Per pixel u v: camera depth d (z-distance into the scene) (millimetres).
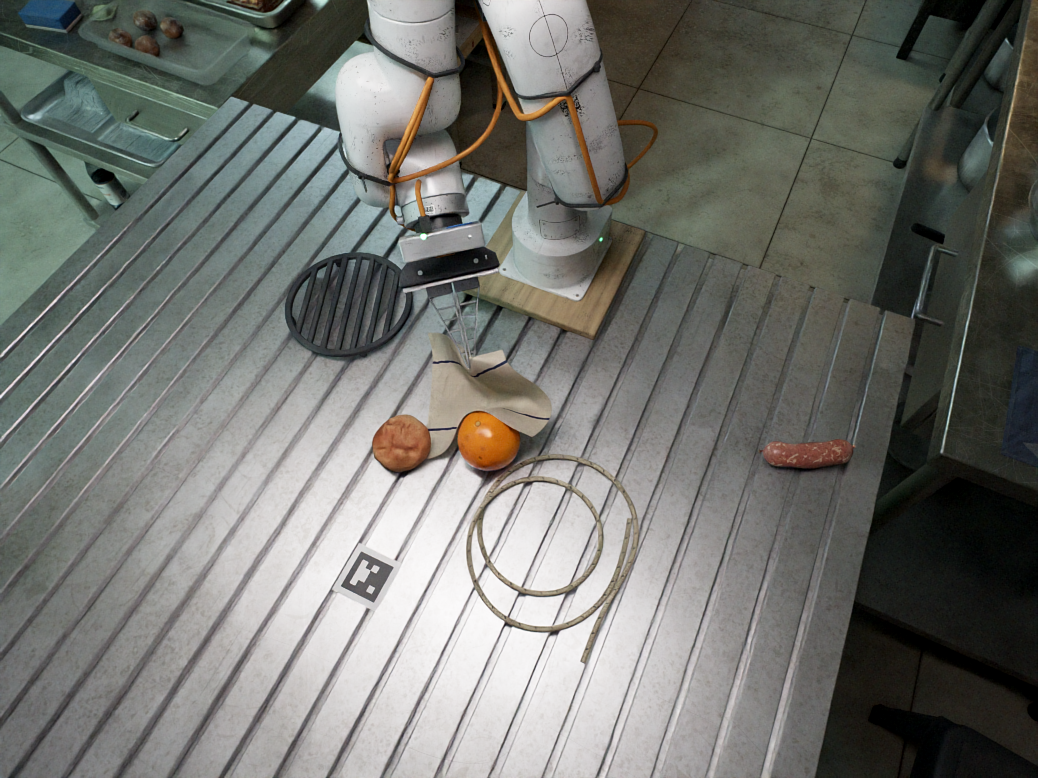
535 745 687
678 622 743
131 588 772
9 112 1699
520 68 554
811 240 2165
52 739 697
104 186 1938
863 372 895
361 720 712
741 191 2275
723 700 704
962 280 1064
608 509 820
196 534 802
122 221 1049
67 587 774
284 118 1159
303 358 920
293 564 782
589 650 726
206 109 1246
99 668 730
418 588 766
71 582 776
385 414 876
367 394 900
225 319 957
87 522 811
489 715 701
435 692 713
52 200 2310
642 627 741
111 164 1647
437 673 733
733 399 891
